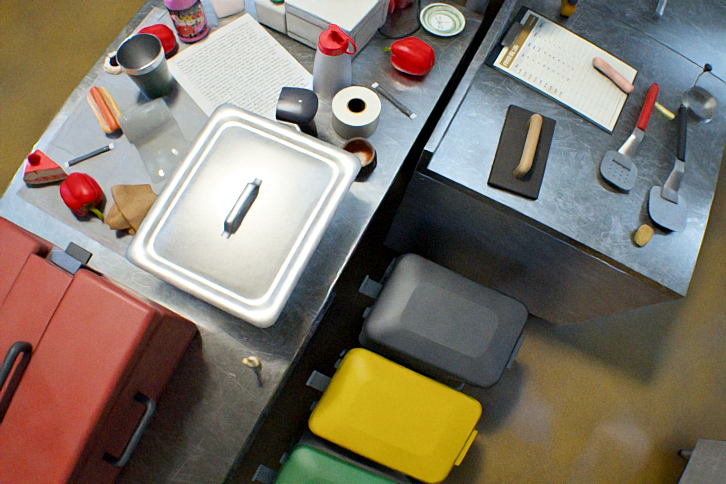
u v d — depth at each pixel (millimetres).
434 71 1133
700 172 1134
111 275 998
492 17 2233
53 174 1004
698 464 1585
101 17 2161
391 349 1332
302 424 1801
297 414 1808
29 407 668
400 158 1080
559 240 1120
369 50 1139
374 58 1134
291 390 1827
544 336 1908
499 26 1103
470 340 1288
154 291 995
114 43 1123
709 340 1928
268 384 965
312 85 1093
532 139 1051
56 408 671
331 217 886
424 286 1315
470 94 1146
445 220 1331
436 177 1119
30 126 2020
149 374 813
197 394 954
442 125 1036
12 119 2025
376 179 1067
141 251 859
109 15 2164
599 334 1918
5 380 644
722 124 1173
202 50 1122
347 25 997
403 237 1624
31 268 716
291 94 929
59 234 1012
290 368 1652
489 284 1676
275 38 1137
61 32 2137
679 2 1266
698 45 1231
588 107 1150
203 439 934
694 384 1882
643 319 1938
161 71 996
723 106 1187
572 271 1248
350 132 1046
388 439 1224
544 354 1893
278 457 1768
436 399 1254
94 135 1065
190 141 1068
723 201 2080
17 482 638
